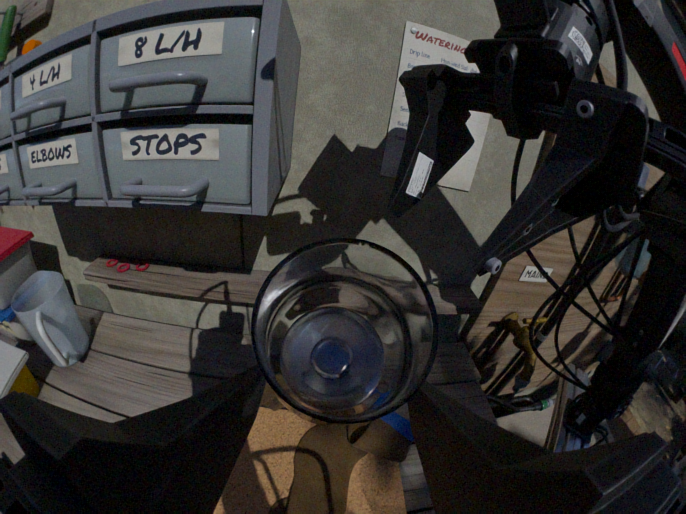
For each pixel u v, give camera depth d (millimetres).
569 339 583
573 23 60
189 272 381
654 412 807
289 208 366
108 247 380
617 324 210
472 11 224
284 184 347
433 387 77
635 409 907
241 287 371
